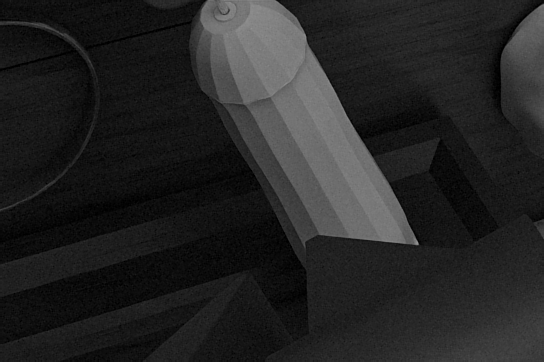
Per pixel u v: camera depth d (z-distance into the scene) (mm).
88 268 468
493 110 534
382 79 501
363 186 406
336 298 136
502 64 515
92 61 437
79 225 470
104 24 438
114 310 461
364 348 96
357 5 476
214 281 472
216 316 157
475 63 515
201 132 480
